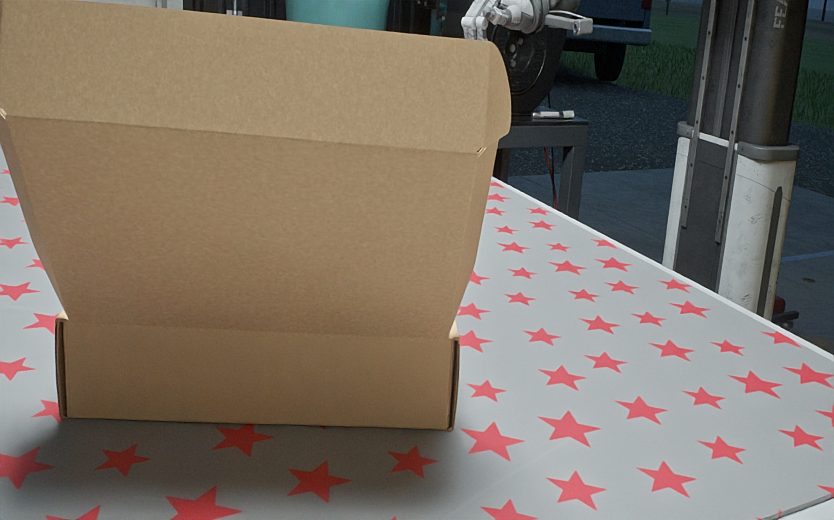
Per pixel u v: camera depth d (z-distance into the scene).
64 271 0.471
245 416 0.530
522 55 2.353
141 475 0.472
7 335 0.614
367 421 0.539
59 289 0.482
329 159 0.416
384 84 0.410
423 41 0.411
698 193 1.409
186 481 0.471
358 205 0.441
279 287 0.488
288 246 0.462
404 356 0.532
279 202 0.437
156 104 0.398
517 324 0.727
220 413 0.528
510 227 1.007
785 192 1.326
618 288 0.841
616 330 0.738
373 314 0.510
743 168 1.318
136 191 0.428
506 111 0.447
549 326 0.731
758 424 0.601
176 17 0.397
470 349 0.669
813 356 0.727
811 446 0.578
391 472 0.498
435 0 2.444
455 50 0.413
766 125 1.295
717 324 0.776
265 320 0.510
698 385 0.651
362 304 0.503
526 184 5.318
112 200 0.432
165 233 0.451
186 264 0.470
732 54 1.335
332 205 0.440
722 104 1.355
